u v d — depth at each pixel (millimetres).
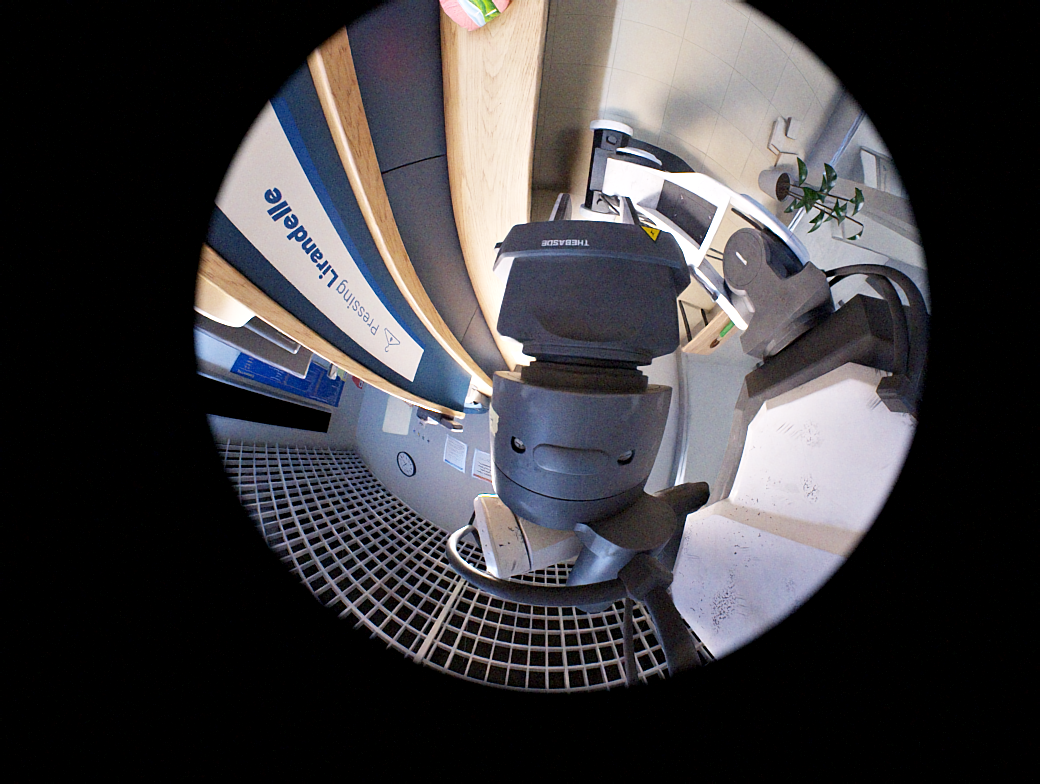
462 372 513
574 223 79
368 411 772
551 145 502
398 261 160
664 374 1619
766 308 71
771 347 66
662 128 262
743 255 104
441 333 341
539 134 436
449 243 322
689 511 64
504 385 54
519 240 81
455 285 407
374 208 67
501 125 116
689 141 256
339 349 65
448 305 393
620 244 71
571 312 69
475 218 305
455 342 413
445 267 339
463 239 355
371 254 106
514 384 50
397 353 208
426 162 115
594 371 59
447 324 402
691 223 184
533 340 68
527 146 164
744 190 283
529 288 74
